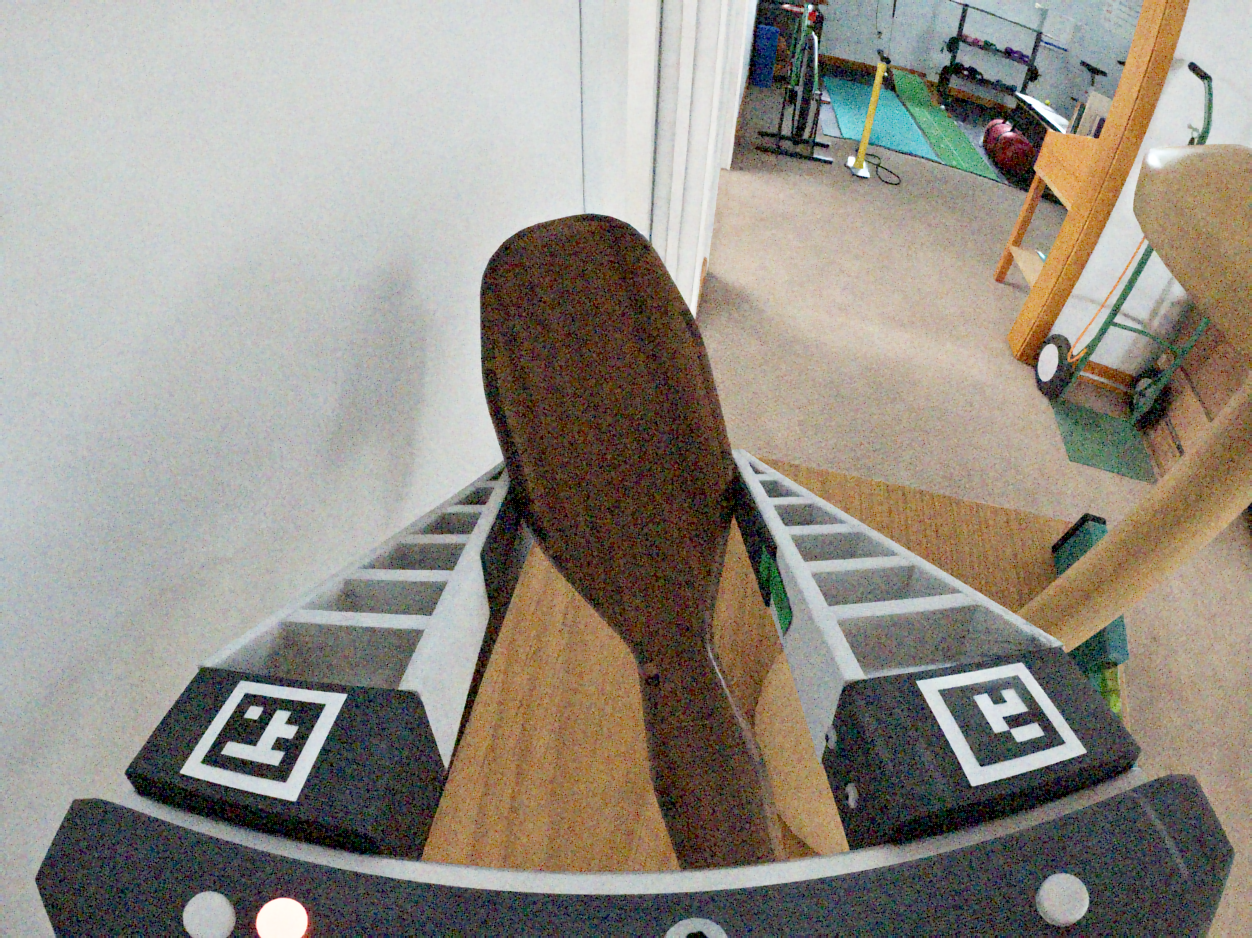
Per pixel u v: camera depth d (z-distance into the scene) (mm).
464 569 98
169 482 93
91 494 74
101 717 76
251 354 111
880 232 2123
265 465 123
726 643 283
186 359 92
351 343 148
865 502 338
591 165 318
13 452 57
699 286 1665
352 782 55
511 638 283
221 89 79
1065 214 2568
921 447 1396
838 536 107
